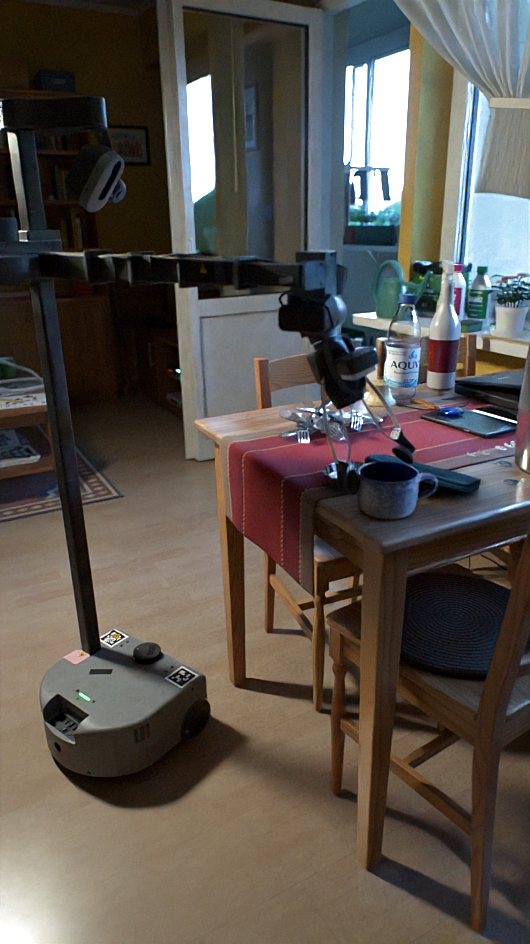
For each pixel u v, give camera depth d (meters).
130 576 2.334
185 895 1.221
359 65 5.344
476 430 1.385
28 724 1.648
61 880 1.253
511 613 0.922
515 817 1.367
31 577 2.340
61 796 1.438
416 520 1.003
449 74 2.477
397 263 2.469
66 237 4.250
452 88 2.502
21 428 3.472
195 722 1.582
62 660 1.633
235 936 1.149
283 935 1.149
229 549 1.605
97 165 1.203
